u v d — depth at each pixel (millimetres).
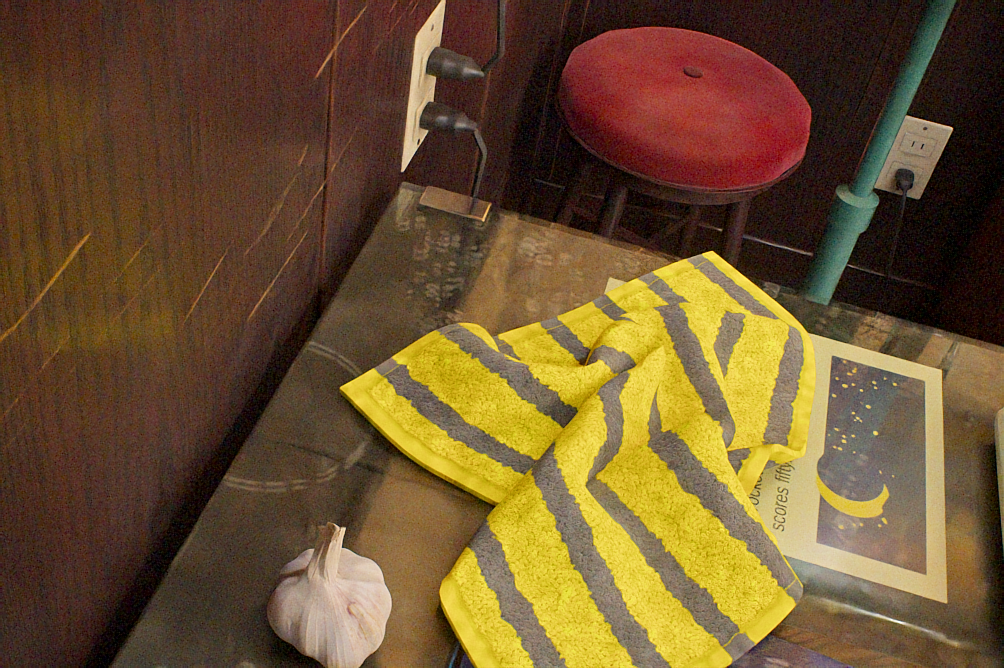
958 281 1681
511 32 1246
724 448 623
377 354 730
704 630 601
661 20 1618
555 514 610
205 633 571
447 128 916
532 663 573
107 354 487
